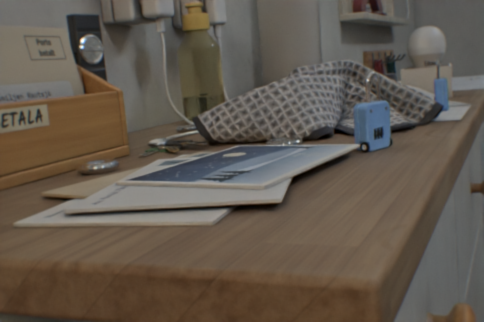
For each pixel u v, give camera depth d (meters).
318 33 0.993
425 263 0.439
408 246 0.256
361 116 0.467
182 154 0.549
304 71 0.610
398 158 0.432
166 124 0.882
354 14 1.778
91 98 0.527
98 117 0.534
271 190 0.327
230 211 0.314
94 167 0.473
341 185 0.357
